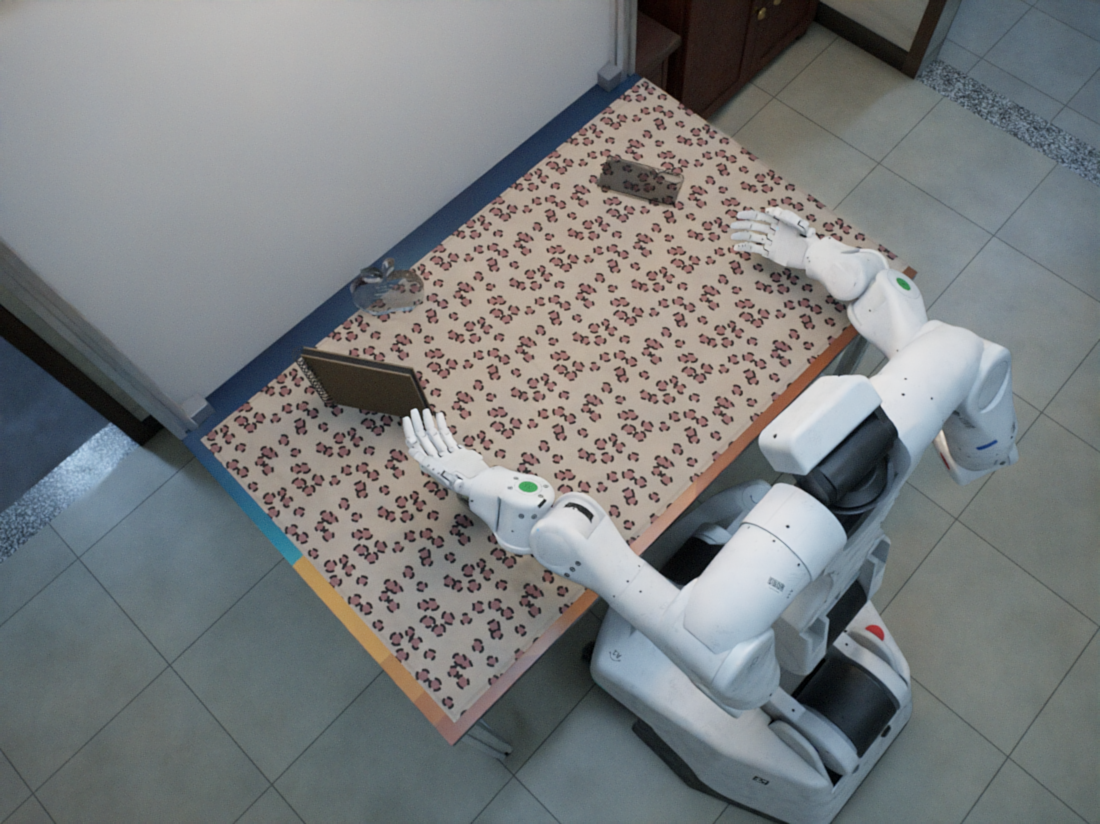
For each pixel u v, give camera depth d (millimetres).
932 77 2848
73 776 2107
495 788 2057
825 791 1714
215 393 1667
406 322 1710
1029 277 2539
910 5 2671
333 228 1613
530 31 1653
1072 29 2904
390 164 1612
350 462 1598
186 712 2155
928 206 2651
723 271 1726
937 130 2762
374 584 1507
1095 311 2486
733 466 2348
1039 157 2705
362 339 1699
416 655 1456
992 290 2527
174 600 2268
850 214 2651
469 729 1420
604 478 1566
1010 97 2802
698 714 1744
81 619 2258
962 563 2220
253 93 1290
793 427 958
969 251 2582
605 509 1543
